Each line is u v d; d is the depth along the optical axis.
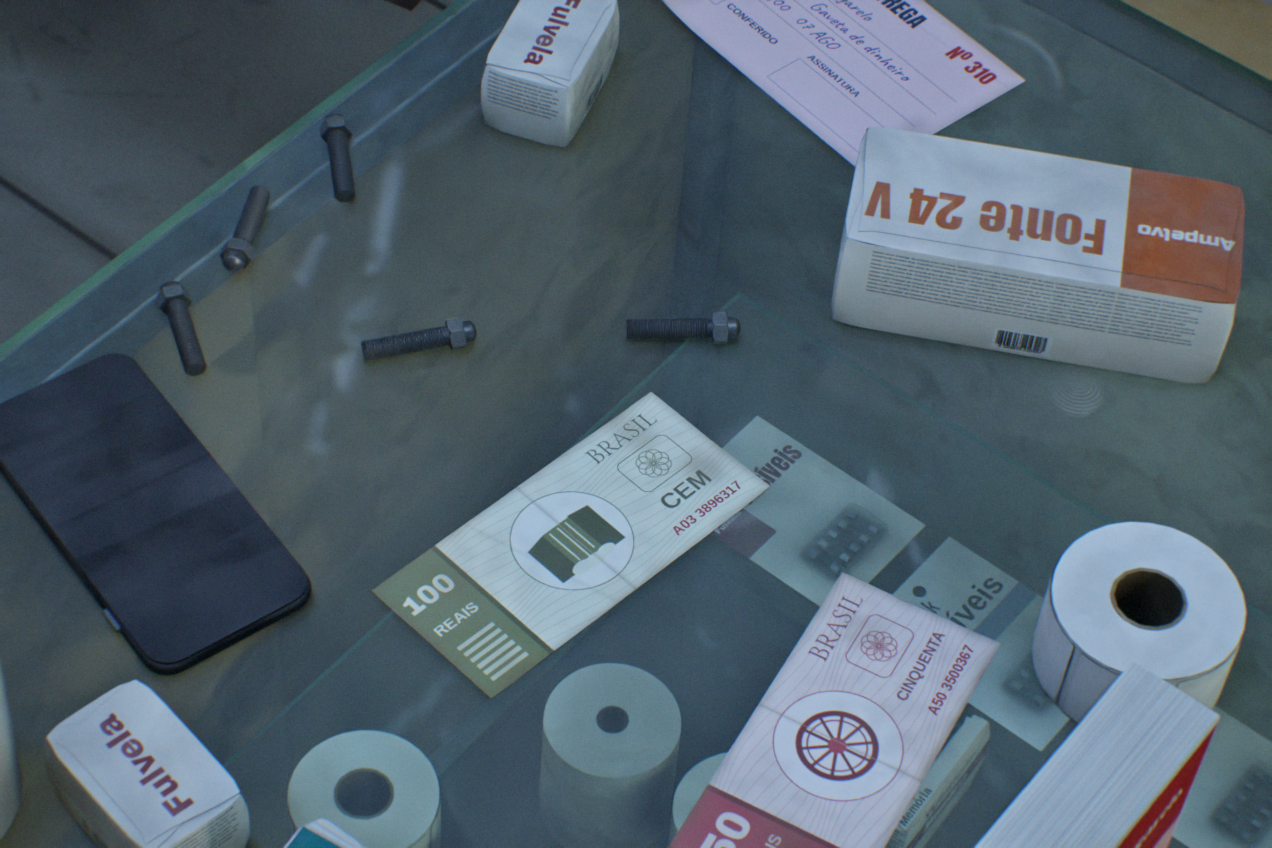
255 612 1.074
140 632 1.065
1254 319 1.425
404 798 1.363
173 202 2.523
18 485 1.108
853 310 1.190
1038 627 1.078
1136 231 1.170
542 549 1.111
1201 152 1.378
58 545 1.094
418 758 1.378
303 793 1.362
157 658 1.057
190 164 2.555
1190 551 1.073
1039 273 1.152
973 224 1.167
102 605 1.076
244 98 2.615
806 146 1.575
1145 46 1.359
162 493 1.109
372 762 1.375
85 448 1.122
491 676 1.070
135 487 1.110
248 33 2.674
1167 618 1.076
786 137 1.582
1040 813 0.794
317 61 2.653
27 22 2.667
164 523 1.099
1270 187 1.362
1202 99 1.356
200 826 0.977
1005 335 1.184
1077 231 1.168
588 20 1.259
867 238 1.159
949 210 1.172
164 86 2.620
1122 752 0.809
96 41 2.655
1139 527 1.079
